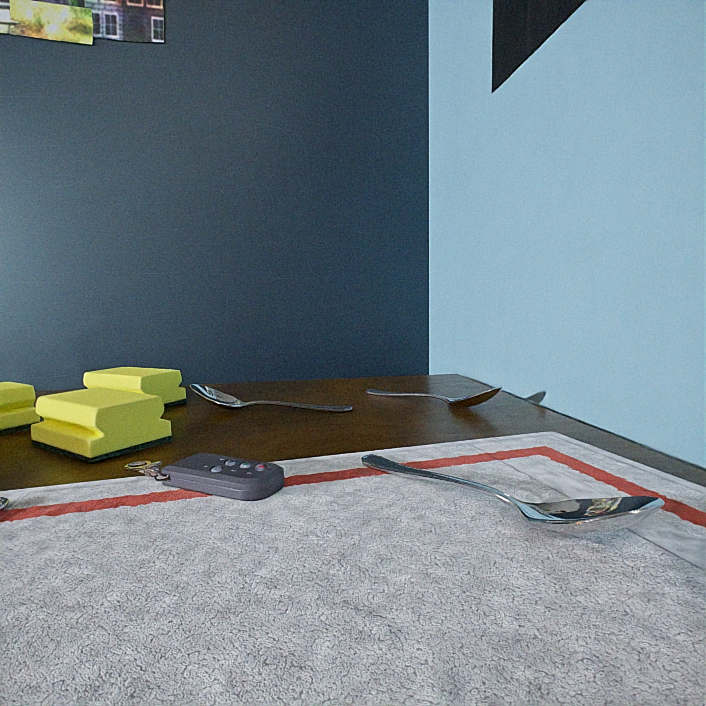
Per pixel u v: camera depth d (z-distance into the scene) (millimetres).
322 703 133
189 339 869
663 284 358
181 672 145
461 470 314
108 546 222
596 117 426
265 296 881
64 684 141
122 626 166
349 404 544
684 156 336
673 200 346
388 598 179
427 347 936
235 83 837
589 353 447
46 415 395
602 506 225
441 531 231
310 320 897
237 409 524
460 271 760
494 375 650
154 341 860
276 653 152
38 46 787
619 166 400
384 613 171
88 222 825
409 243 910
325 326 902
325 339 905
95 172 819
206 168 844
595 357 439
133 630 164
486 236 661
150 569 202
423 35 875
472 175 701
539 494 273
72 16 787
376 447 380
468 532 229
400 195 898
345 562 205
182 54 820
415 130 890
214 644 157
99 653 154
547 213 509
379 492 280
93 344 846
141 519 250
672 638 156
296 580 192
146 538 229
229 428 448
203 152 840
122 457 367
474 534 227
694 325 332
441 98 820
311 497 274
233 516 252
